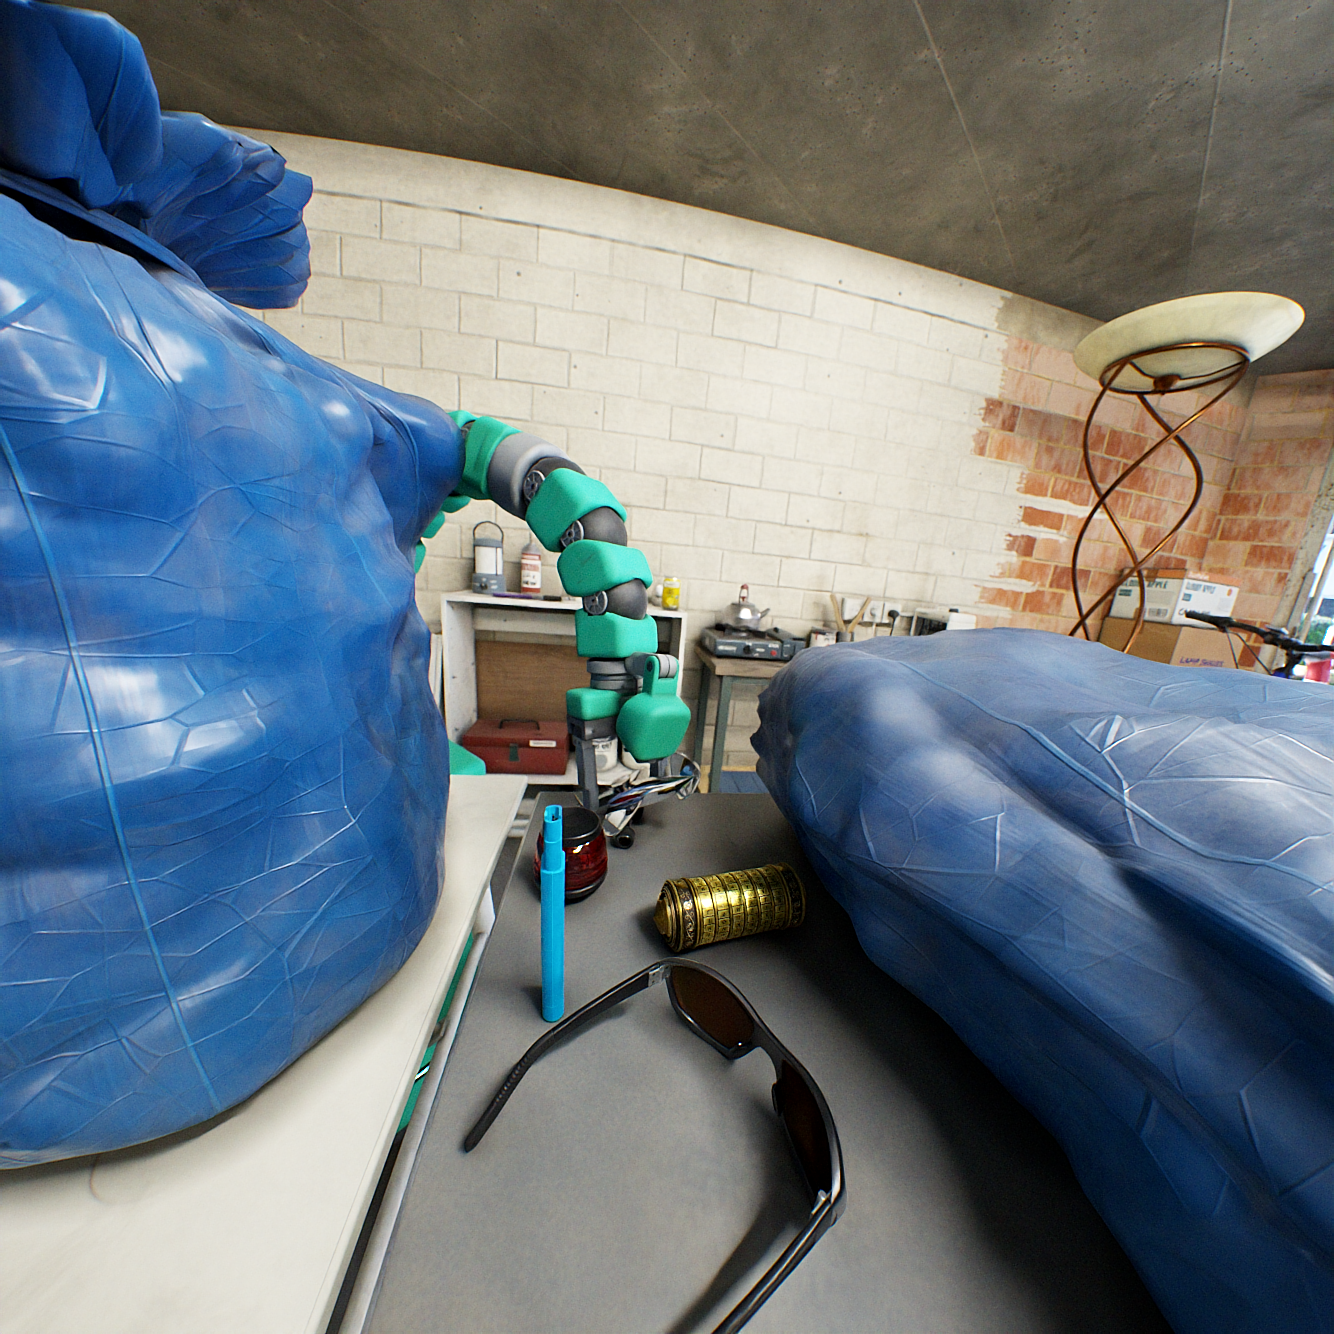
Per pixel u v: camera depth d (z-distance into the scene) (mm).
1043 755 252
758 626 1625
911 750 282
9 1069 153
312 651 260
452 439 414
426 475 411
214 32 905
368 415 328
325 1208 198
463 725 1581
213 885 204
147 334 162
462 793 591
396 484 388
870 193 1295
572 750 1840
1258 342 1114
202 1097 199
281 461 228
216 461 194
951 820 246
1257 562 2008
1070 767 241
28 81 140
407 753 360
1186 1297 130
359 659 298
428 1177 196
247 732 206
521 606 1672
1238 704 317
